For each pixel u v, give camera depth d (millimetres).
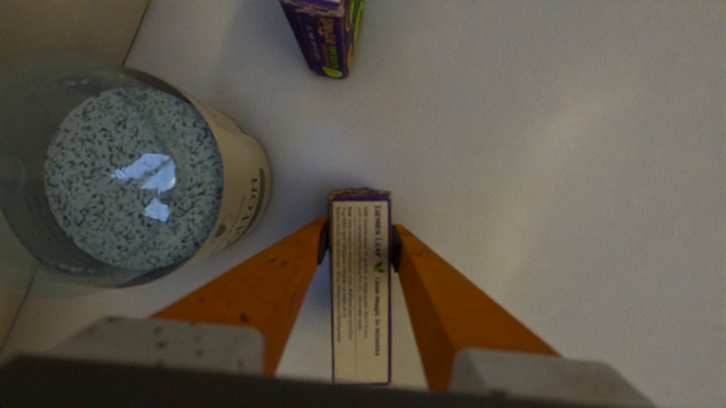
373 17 189
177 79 187
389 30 190
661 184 201
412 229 197
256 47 187
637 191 201
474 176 196
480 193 197
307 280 101
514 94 194
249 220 166
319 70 180
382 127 193
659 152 200
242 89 188
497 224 199
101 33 164
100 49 167
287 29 187
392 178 195
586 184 199
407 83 192
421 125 193
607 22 194
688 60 197
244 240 194
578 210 200
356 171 194
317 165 193
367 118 192
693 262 205
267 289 68
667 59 197
